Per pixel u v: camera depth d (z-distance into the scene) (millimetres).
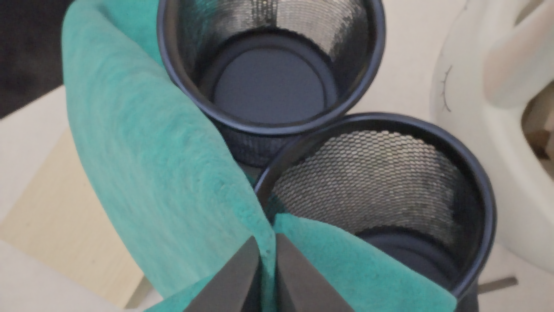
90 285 266
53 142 305
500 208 201
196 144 152
